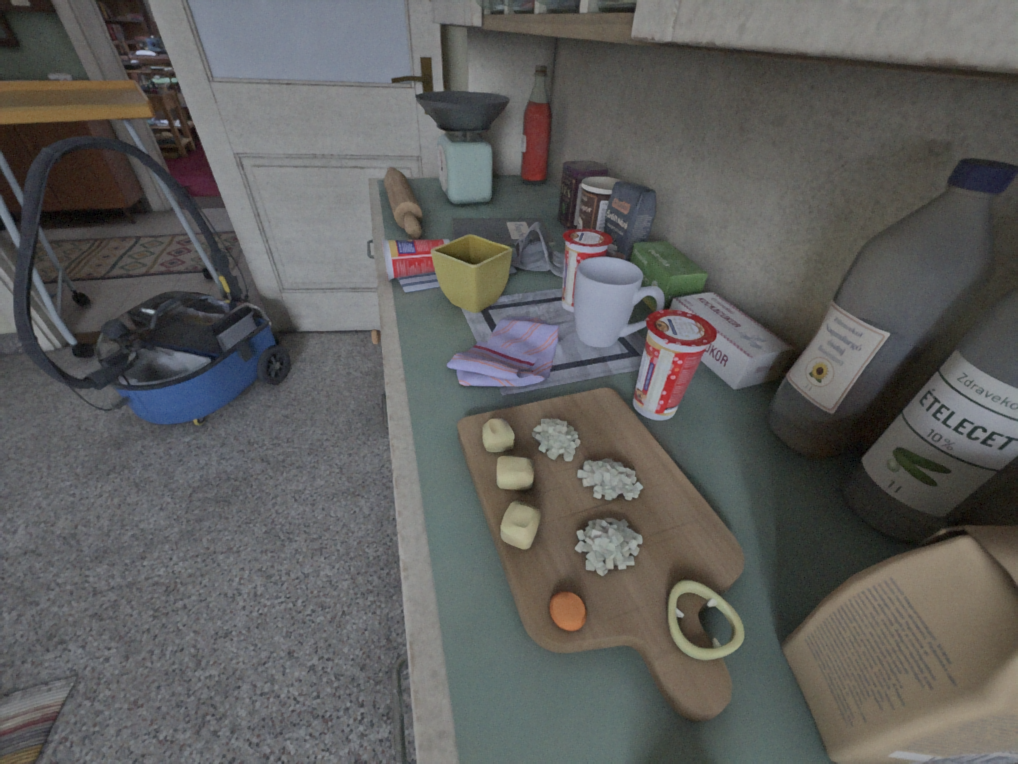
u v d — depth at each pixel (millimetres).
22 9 2498
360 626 1113
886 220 432
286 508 1371
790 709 285
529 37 1068
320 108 1546
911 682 212
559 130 1150
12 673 1009
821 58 190
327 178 1699
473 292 606
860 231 457
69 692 983
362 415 1703
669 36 251
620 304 537
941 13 133
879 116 424
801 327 540
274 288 1967
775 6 185
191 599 1149
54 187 2825
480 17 675
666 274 631
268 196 1721
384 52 1476
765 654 309
